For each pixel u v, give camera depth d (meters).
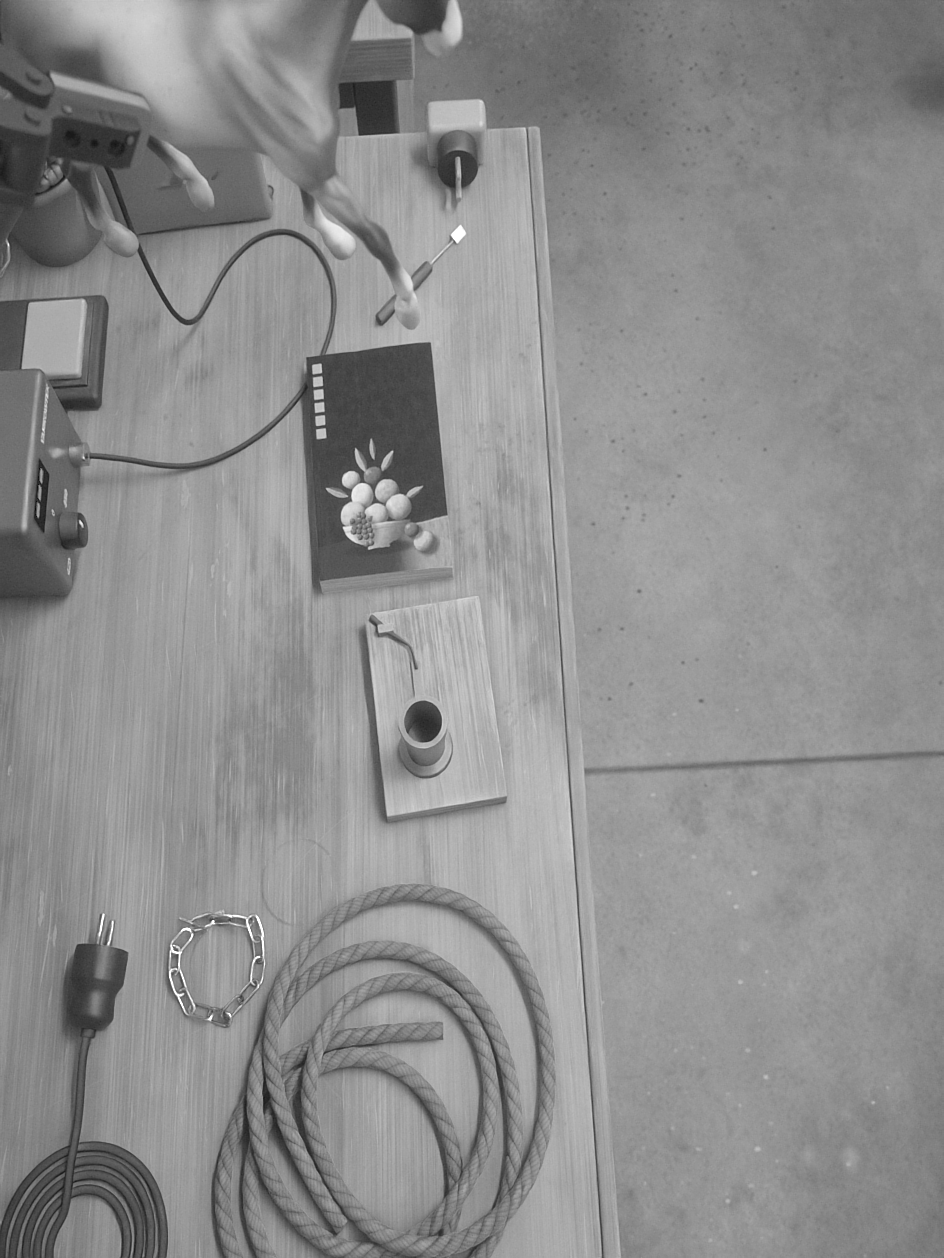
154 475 0.800
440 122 0.844
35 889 0.711
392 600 0.768
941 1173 1.403
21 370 0.722
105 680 0.753
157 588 0.773
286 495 0.794
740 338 1.782
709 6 2.000
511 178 0.875
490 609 0.764
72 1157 0.651
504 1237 0.644
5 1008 0.689
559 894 0.704
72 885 0.711
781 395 1.749
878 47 1.964
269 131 0.351
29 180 0.320
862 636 1.624
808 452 1.717
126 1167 0.656
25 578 0.738
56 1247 0.647
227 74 0.339
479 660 0.738
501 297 0.841
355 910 0.693
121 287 0.850
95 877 0.712
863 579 1.651
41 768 0.735
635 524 1.686
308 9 0.319
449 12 0.327
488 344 0.829
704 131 1.911
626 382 1.761
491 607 0.765
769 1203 1.396
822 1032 1.457
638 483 1.707
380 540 0.764
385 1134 0.662
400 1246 0.623
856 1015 1.463
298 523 0.787
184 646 0.760
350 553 0.761
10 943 0.701
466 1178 0.635
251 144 0.365
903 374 1.757
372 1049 0.671
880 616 1.633
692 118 1.920
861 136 1.903
